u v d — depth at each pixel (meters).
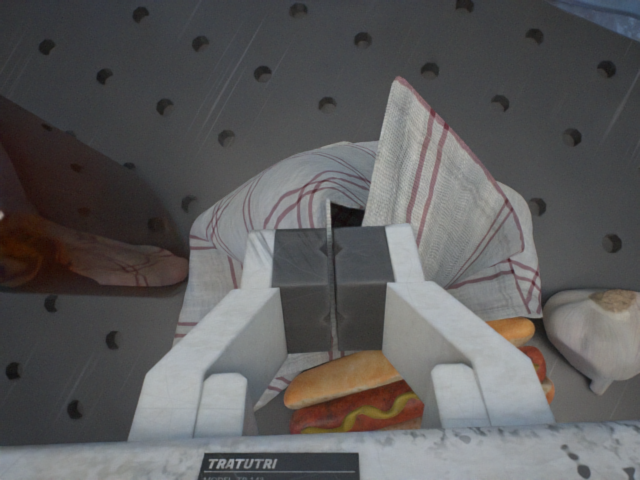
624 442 0.052
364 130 0.343
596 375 0.280
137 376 0.337
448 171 0.138
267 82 0.353
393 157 0.116
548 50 0.339
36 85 0.367
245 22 0.359
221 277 0.327
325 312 0.087
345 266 0.086
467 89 0.341
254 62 0.355
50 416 0.338
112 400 0.336
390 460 0.051
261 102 0.351
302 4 0.359
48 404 0.339
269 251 0.089
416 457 0.051
